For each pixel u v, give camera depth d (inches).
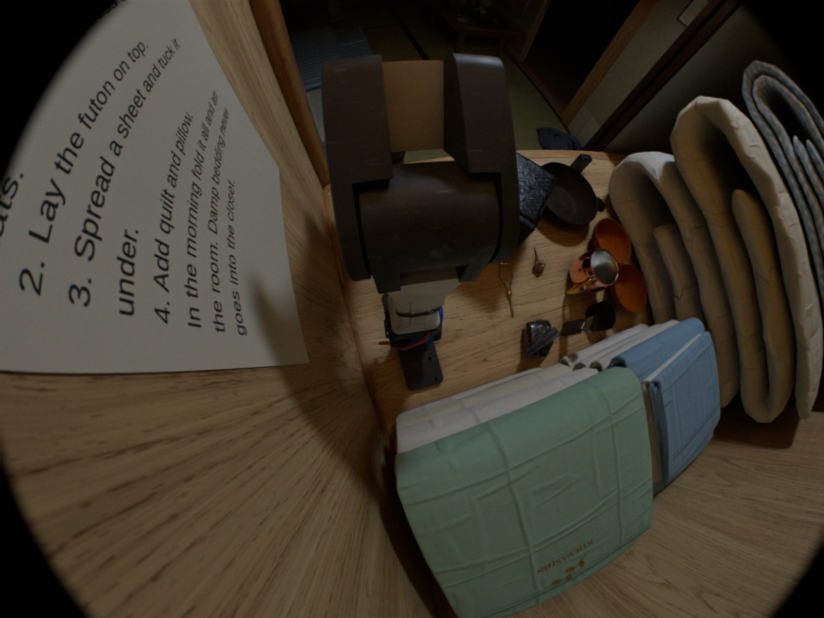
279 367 6.19
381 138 3.95
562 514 8.90
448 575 8.10
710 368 12.52
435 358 19.88
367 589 5.32
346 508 7.00
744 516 5.60
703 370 12.40
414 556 12.69
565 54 71.06
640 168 17.55
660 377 12.01
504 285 21.25
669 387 11.87
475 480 8.70
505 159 4.40
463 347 20.59
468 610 7.97
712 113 7.82
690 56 7.47
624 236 21.61
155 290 2.44
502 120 4.08
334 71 3.26
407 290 7.29
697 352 12.42
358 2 64.50
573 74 68.51
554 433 9.15
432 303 9.14
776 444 7.37
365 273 5.30
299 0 56.76
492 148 4.29
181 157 2.94
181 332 2.90
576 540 8.82
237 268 5.03
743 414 13.69
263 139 7.50
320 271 13.82
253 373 4.85
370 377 19.34
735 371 13.36
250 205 6.10
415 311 9.92
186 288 3.17
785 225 5.70
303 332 8.79
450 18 50.22
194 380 2.99
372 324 20.12
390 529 10.63
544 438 9.09
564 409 9.68
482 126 4.09
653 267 20.89
